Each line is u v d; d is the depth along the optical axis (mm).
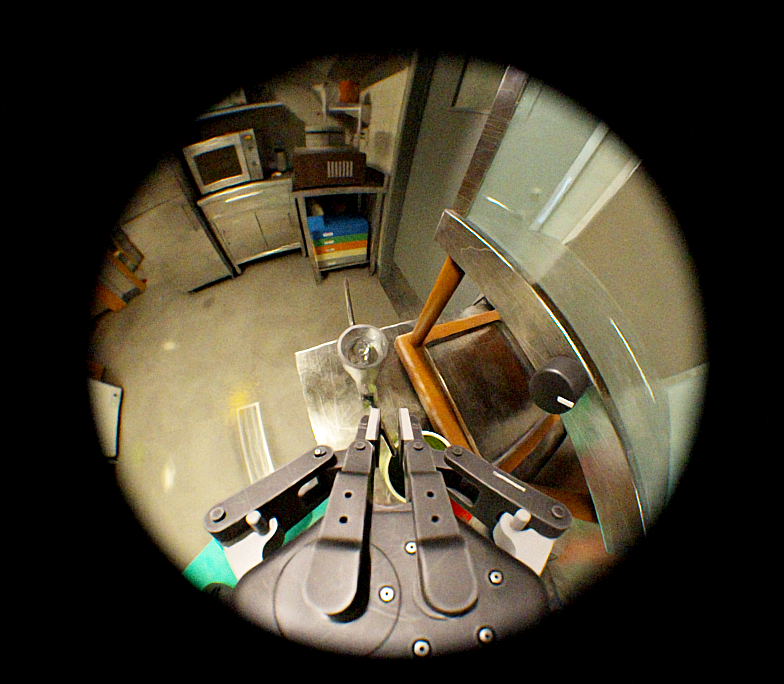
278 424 869
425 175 668
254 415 865
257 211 931
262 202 884
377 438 84
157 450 536
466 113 320
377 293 1458
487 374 285
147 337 814
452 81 252
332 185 768
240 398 875
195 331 976
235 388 892
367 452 72
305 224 875
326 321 1244
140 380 663
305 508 53
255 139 529
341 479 51
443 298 180
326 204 1538
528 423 255
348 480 51
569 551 116
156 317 914
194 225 670
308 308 1269
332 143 571
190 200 547
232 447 734
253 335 1080
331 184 736
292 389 981
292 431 871
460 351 296
